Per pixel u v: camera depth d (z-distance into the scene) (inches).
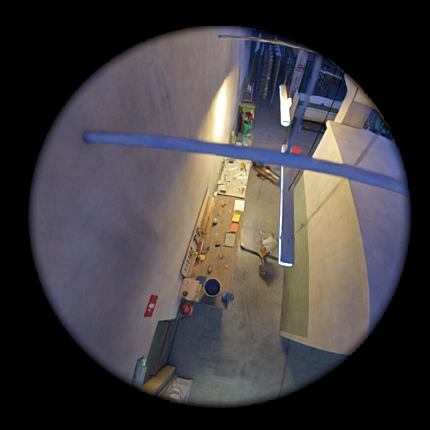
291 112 232.25
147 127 37.45
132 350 46.93
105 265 32.09
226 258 128.26
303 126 275.51
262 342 127.37
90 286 28.45
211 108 87.82
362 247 61.09
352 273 65.70
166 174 52.32
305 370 114.08
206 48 59.68
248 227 181.26
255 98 337.32
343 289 69.07
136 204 39.65
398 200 72.94
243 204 153.71
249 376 114.40
